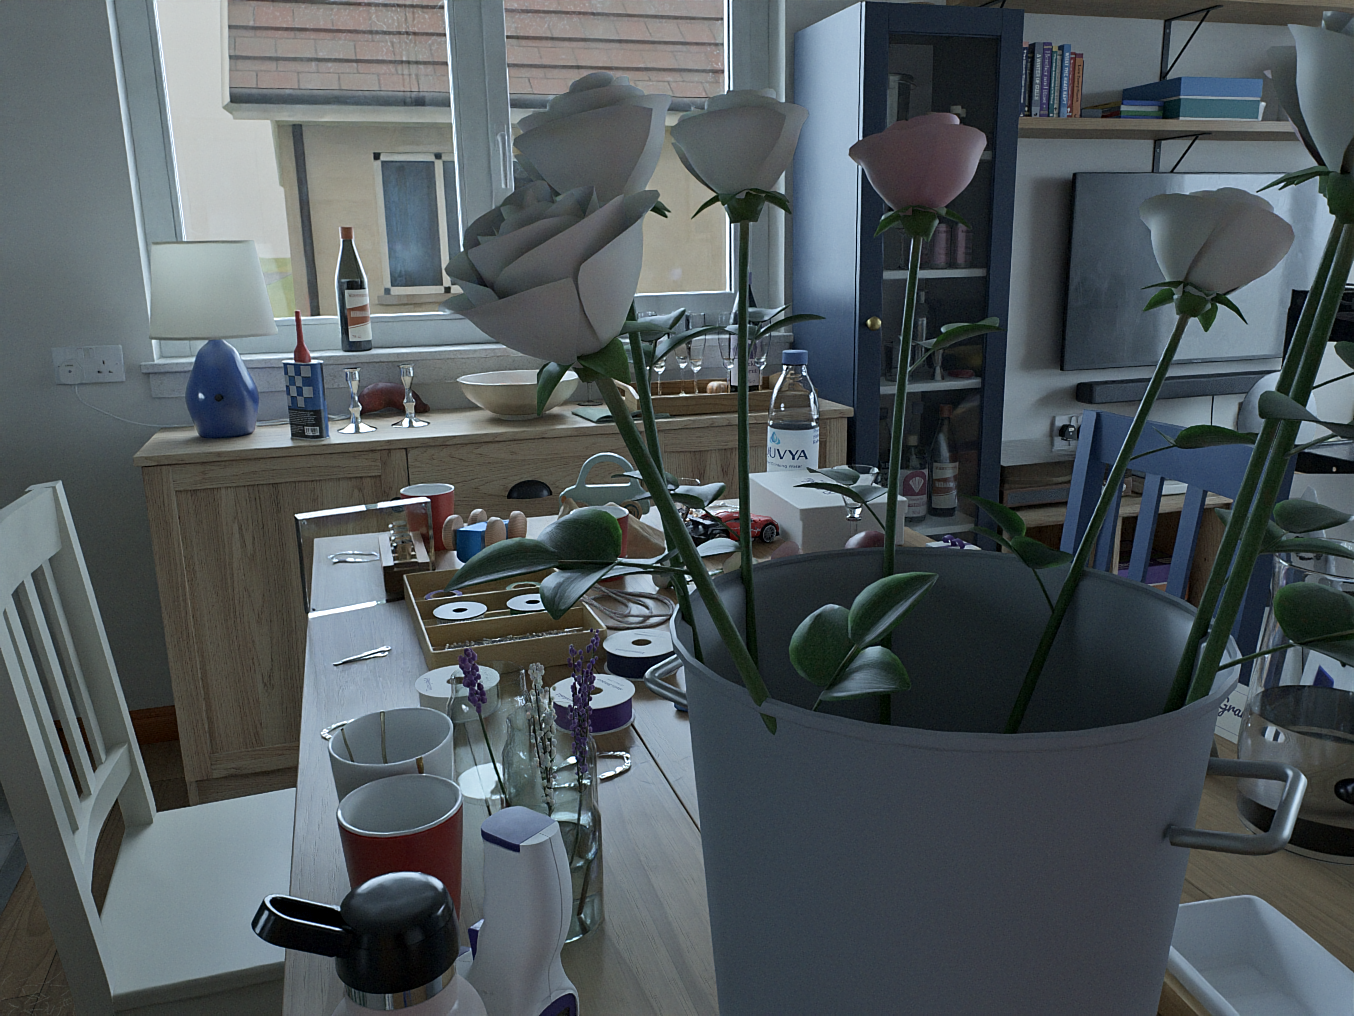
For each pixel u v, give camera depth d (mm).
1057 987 335
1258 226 420
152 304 2280
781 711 325
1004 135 2608
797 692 485
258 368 2607
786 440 1820
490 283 269
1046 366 3278
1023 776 308
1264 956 628
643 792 890
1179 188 3190
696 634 413
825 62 2644
